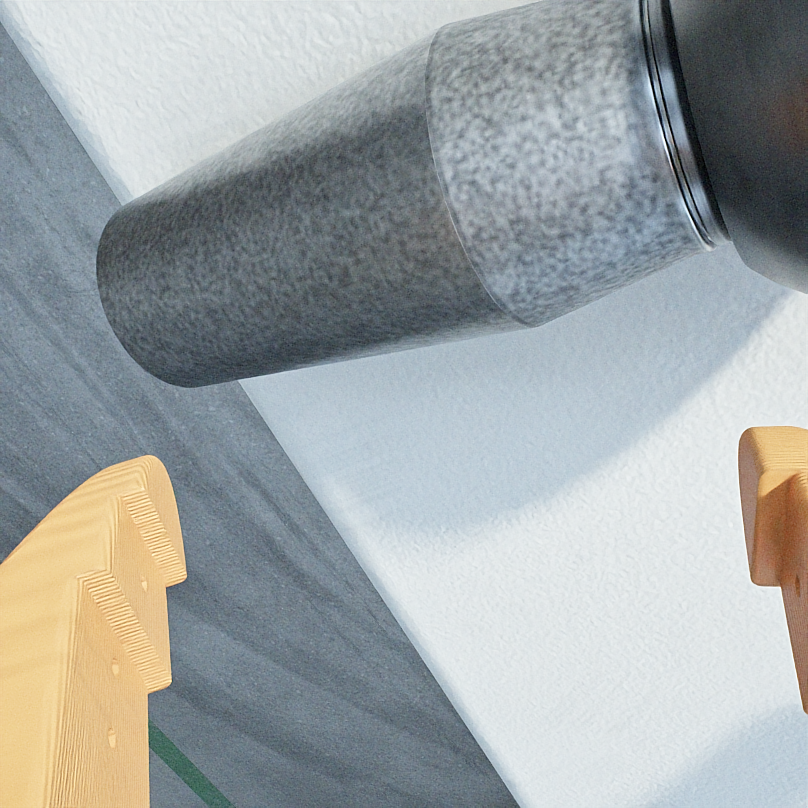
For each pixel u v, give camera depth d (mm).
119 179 155
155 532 71
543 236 96
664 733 221
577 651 208
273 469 1257
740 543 176
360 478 187
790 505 57
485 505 184
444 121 95
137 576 66
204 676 1655
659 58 86
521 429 169
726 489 168
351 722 1645
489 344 159
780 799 228
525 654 213
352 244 104
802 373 148
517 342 157
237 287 116
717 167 83
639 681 210
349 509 194
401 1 125
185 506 1352
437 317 108
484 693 227
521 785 253
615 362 155
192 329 124
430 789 1739
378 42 129
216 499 1326
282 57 134
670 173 89
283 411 180
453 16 125
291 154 109
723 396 155
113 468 74
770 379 151
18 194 1052
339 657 1519
